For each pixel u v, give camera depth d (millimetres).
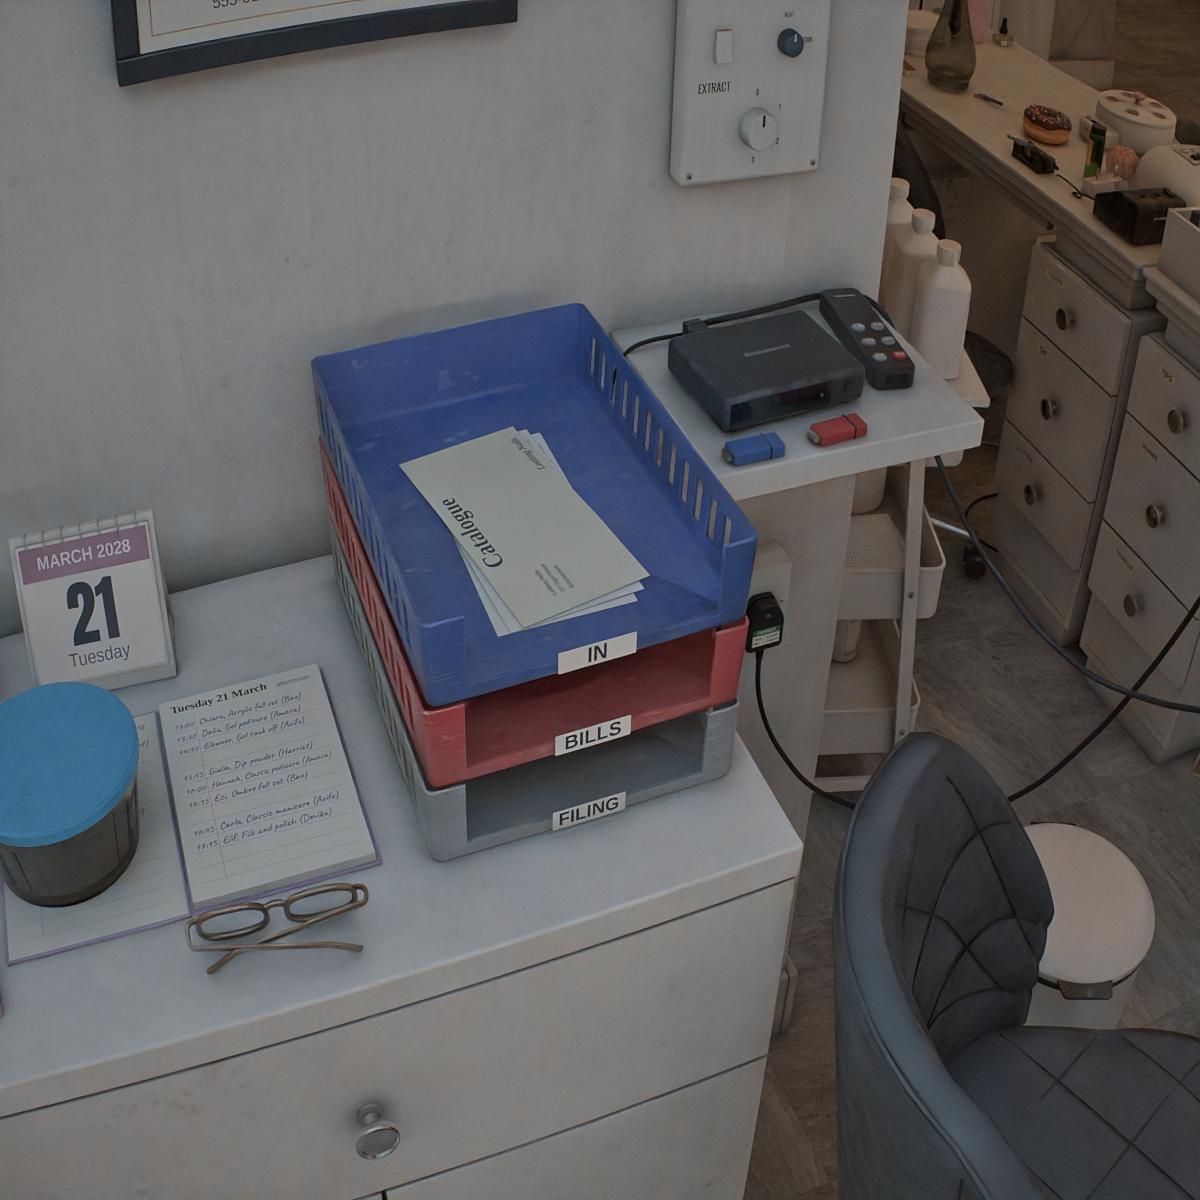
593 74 1153
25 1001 894
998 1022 1443
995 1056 1401
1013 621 2751
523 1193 1145
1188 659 2283
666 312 1313
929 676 2620
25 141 981
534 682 1050
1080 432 2454
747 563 978
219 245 1099
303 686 1129
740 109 1195
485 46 1102
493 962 966
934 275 1854
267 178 1086
